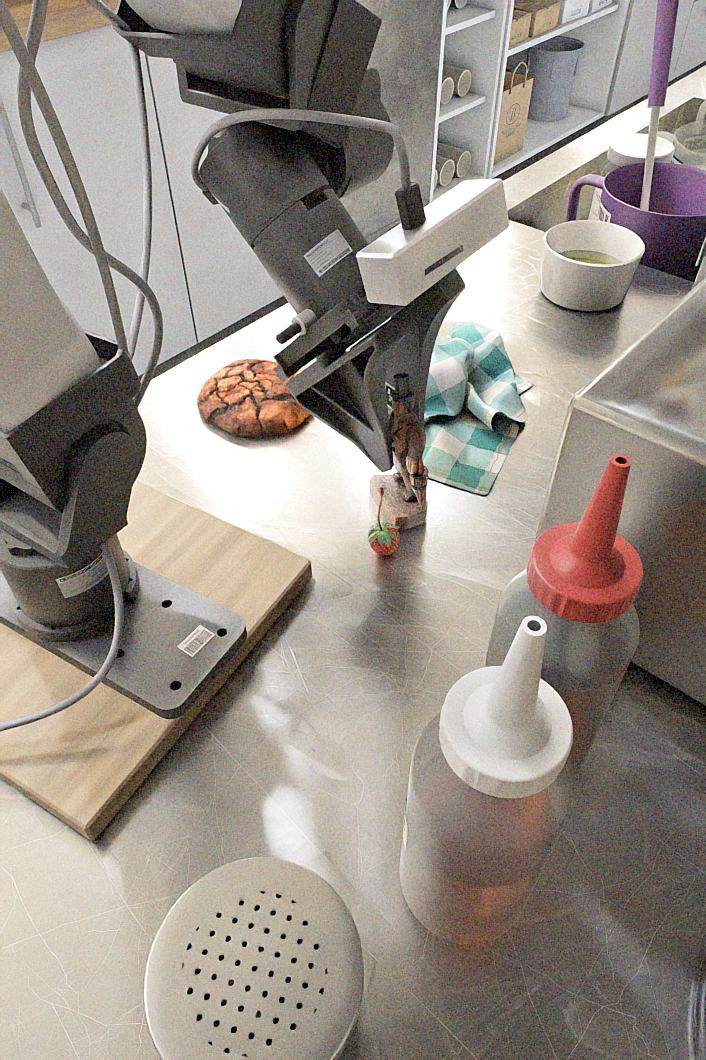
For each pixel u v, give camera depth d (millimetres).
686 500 343
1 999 327
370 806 383
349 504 531
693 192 829
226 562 473
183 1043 241
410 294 354
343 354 442
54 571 385
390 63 2114
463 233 370
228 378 604
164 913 349
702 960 332
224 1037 242
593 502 274
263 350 663
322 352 475
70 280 1666
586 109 3204
